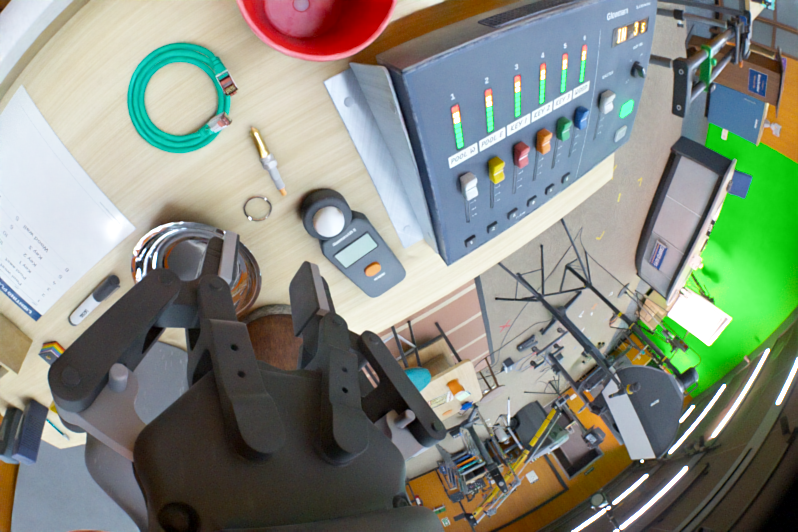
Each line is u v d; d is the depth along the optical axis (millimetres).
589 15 195
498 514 4378
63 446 483
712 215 1780
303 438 72
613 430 1670
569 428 7540
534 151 293
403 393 110
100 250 284
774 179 1481
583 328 3601
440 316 2080
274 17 227
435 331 2167
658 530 869
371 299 444
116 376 53
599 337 4405
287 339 334
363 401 119
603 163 463
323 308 132
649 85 1627
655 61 426
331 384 89
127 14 187
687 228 2046
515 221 377
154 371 339
